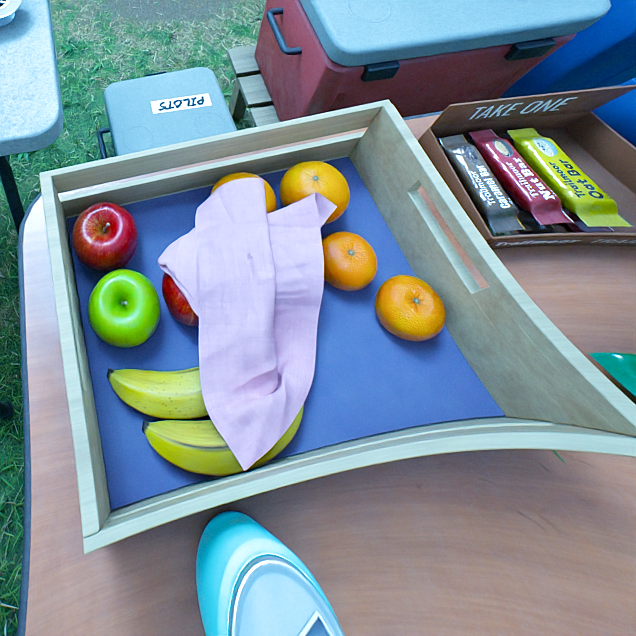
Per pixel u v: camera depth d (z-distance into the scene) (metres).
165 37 1.796
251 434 0.443
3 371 1.188
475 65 0.951
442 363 0.509
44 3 0.839
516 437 0.388
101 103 1.632
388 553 0.449
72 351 0.416
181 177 0.589
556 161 0.598
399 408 0.488
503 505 0.470
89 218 0.536
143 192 0.599
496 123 0.642
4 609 0.990
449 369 0.507
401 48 0.867
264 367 0.471
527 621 0.445
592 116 0.640
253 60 1.331
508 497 0.472
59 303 0.438
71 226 0.599
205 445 0.442
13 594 0.998
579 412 0.426
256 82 1.288
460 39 0.874
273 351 0.472
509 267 0.573
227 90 1.651
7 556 1.019
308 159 0.629
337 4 0.920
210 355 0.472
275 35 1.039
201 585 0.390
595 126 0.639
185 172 0.585
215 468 0.440
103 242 0.520
